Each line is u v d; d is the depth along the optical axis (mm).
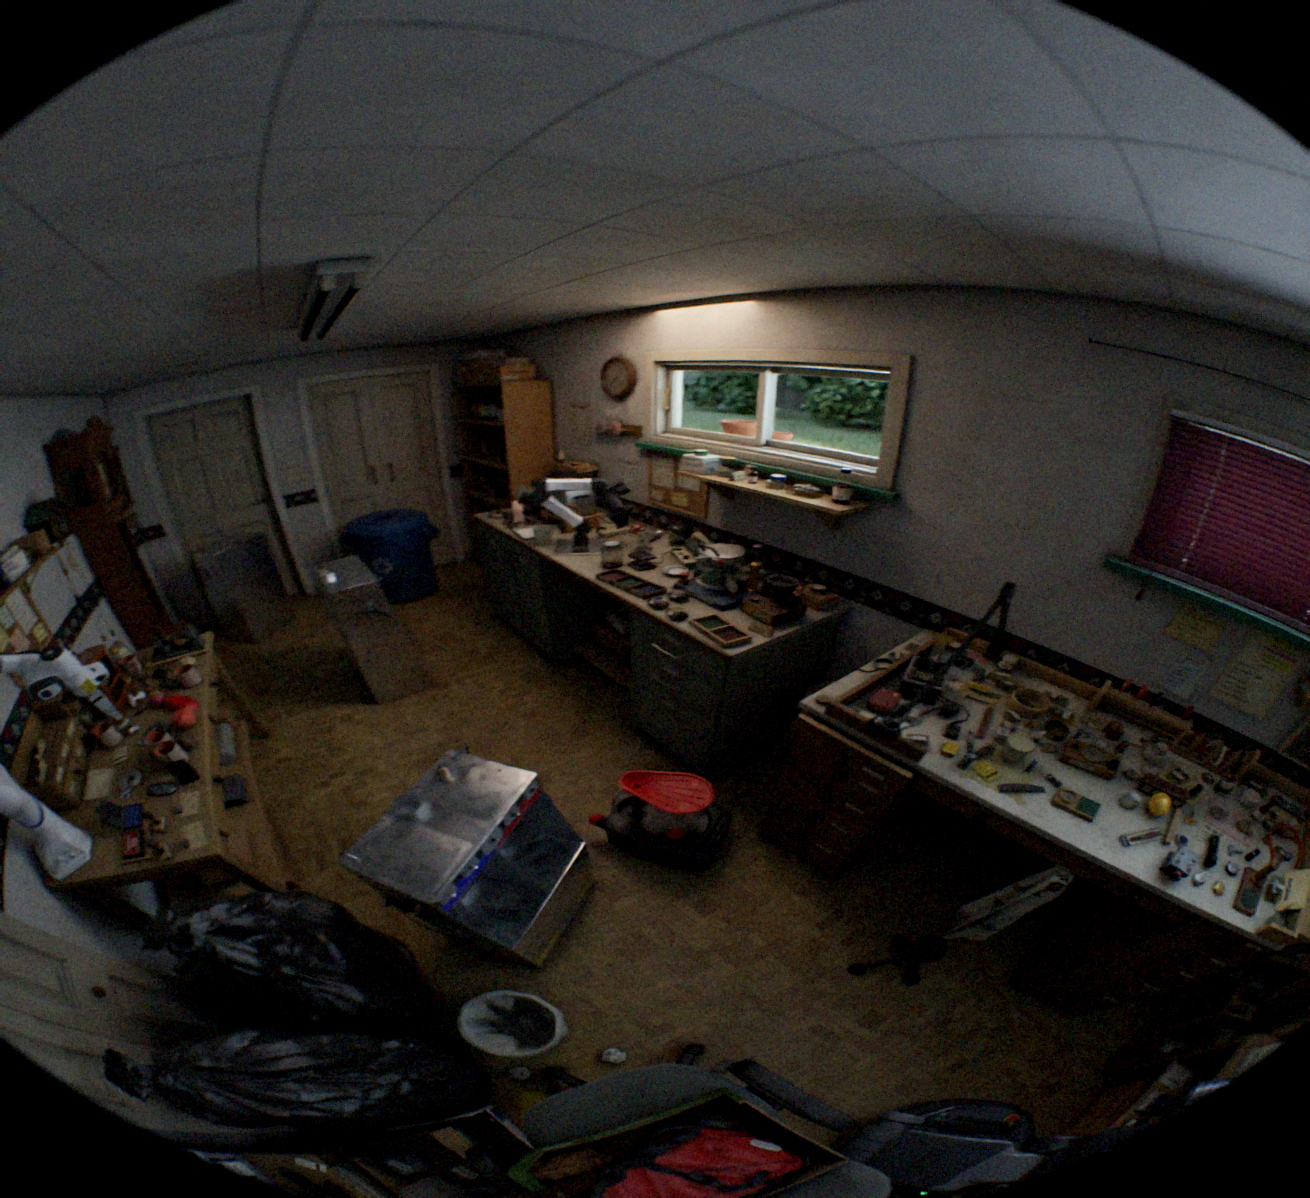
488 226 722
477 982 1014
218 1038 250
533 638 2835
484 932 946
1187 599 866
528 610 2756
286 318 1345
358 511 3510
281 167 287
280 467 2992
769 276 1234
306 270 810
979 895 1255
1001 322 984
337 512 3412
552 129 329
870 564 1680
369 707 2351
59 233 177
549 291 1533
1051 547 1156
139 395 2100
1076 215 358
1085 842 685
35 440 1157
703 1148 207
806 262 1016
